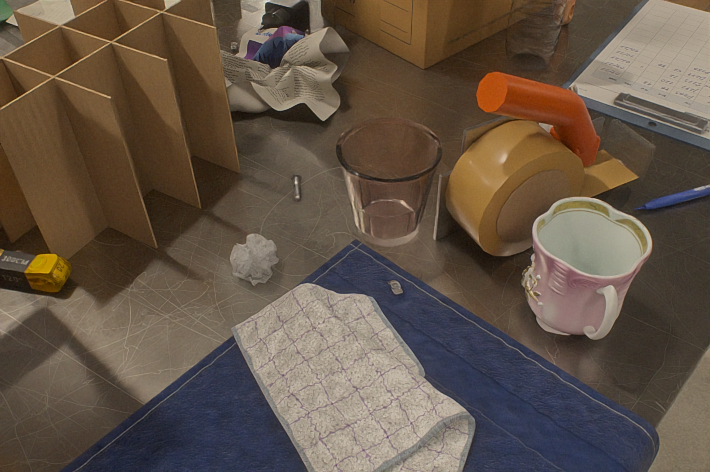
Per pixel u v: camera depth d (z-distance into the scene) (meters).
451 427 0.476
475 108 0.771
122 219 0.615
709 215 0.640
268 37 0.850
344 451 0.455
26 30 0.618
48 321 0.558
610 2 0.956
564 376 0.510
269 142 0.729
